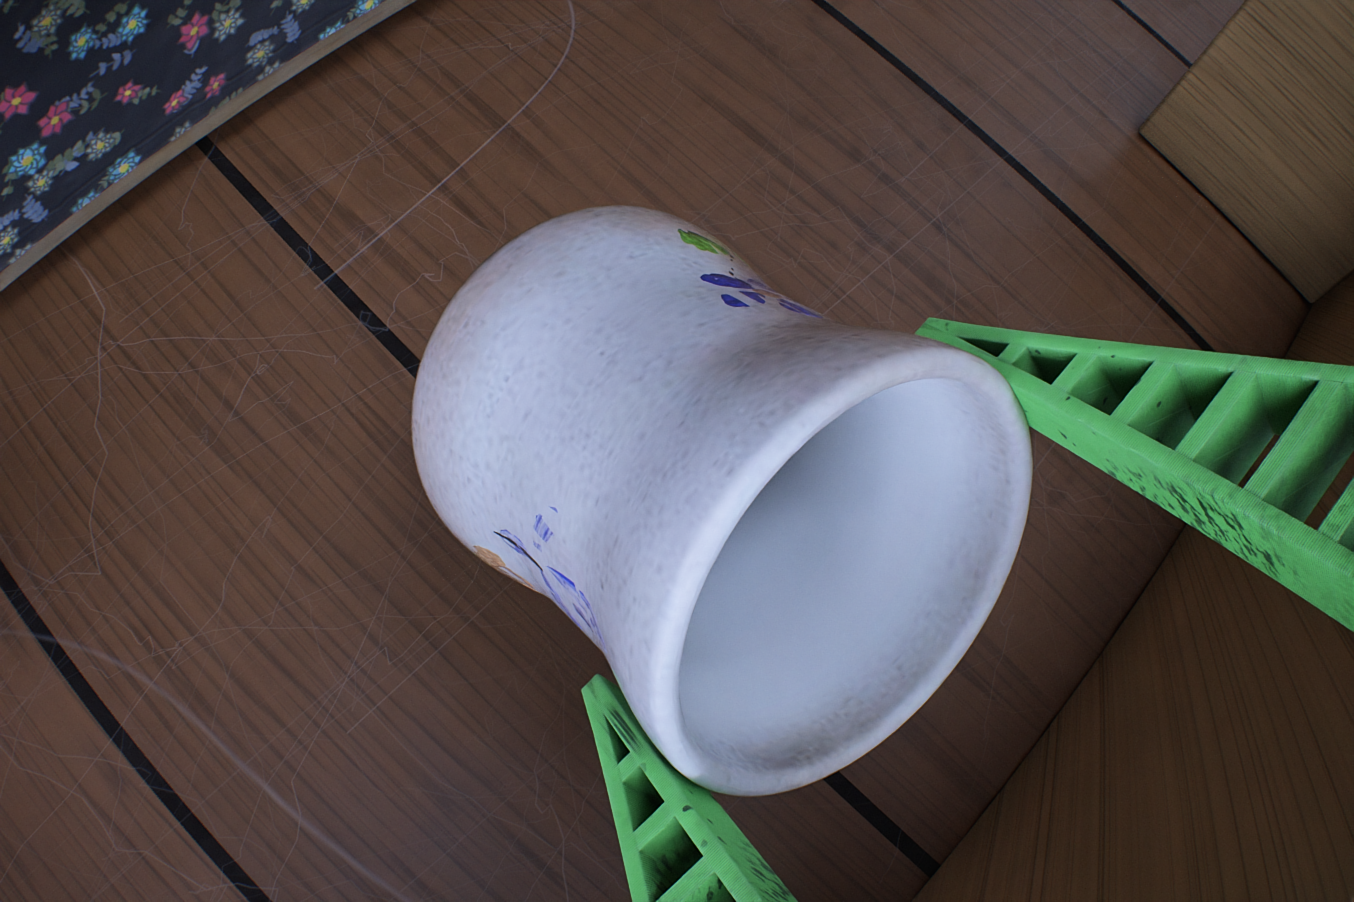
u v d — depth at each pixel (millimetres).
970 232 420
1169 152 455
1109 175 449
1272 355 431
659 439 147
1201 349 423
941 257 413
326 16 358
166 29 297
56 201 313
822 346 145
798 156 418
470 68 407
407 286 367
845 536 200
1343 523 110
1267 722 213
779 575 205
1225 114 417
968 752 341
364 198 377
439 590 331
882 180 421
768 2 449
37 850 274
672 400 151
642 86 418
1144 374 143
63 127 291
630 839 151
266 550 325
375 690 316
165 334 344
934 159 431
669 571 135
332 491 336
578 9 428
